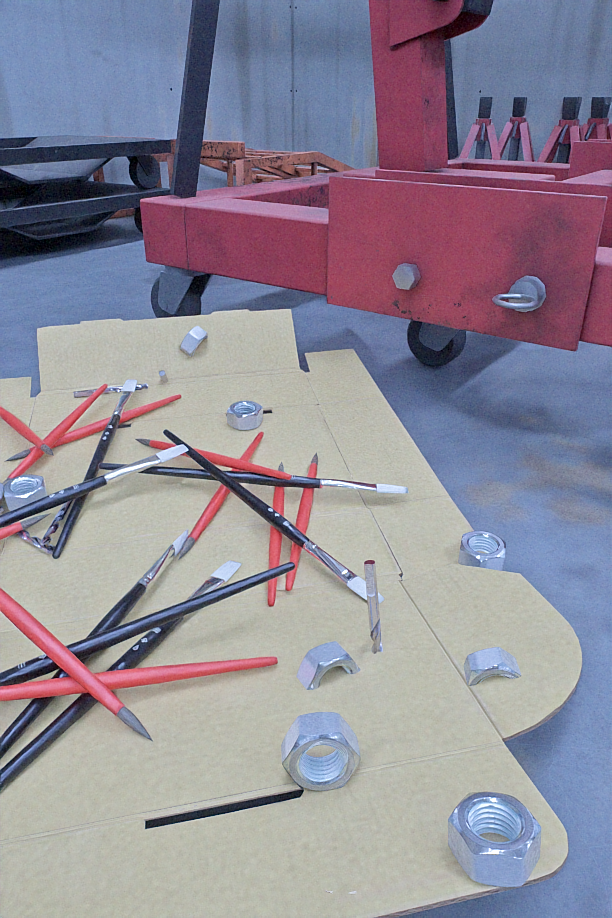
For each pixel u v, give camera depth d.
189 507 0.529
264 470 0.528
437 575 0.450
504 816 0.265
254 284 1.220
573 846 0.302
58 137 1.649
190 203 0.838
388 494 0.544
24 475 0.537
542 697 0.336
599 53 2.348
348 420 0.643
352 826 0.277
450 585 0.436
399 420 0.643
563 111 2.094
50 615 0.432
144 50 1.894
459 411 0.724
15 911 0.248
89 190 1.623
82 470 0.572
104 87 1.827
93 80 1.796
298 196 1.001
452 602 0.420
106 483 0.524
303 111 2.502
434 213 0.635
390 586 0.450
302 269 0.758
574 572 0.477
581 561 0.489
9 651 0.401
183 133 0.847
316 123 2.581
